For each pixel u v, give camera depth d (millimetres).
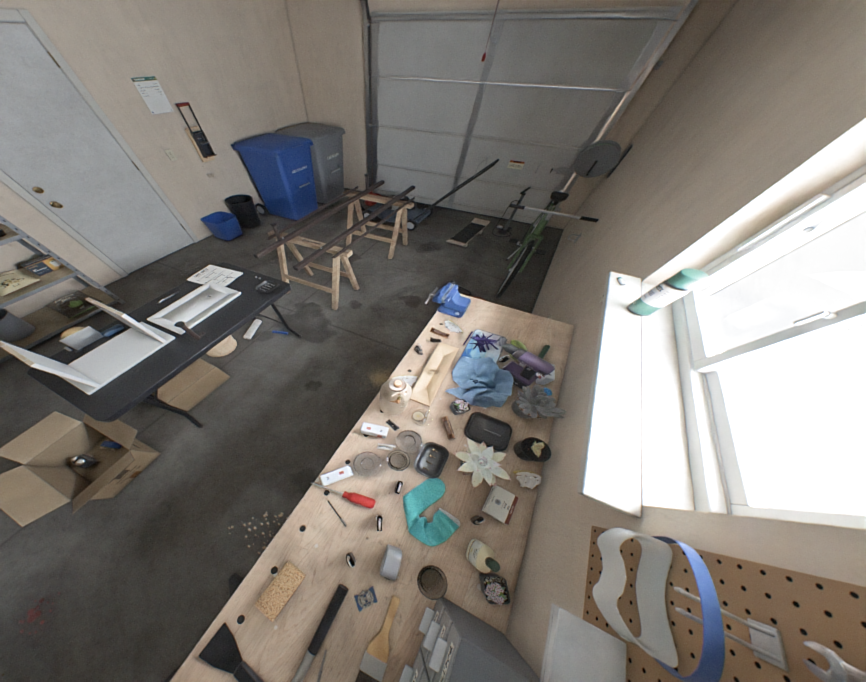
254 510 1497
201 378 1822
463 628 567
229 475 1615
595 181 3036
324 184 3831
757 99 950
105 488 1460
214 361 2170
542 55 2421
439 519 819
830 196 616
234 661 633
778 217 708
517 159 3145
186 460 1671
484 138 3111
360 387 2012
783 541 337
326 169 3690
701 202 920
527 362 997
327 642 658
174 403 1742
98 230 2550
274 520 1467
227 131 3057
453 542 787
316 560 760
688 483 554
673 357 768
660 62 2209
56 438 1523
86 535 1423
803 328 526
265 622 681
